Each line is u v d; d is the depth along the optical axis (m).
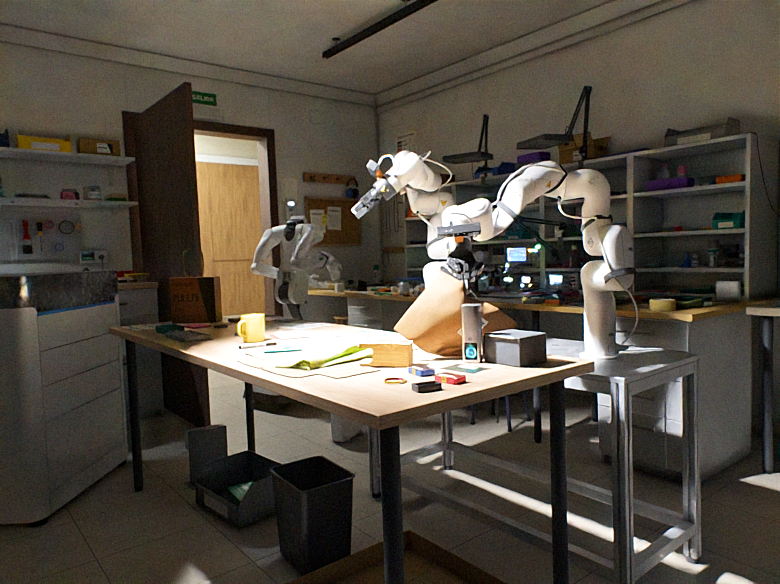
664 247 3.489
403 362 1.472
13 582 1.935
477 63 4.533
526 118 4.240
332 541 1.903
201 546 2.111
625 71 3.634
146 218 4.097
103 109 4.107
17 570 2.008
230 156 6.076
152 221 3.995
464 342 1.501
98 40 3.974
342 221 5.379
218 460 2.551
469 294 3.698
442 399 1.147
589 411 3.647
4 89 3.750
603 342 1.820
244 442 3.263
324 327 2.337
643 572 1.659
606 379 1.599
